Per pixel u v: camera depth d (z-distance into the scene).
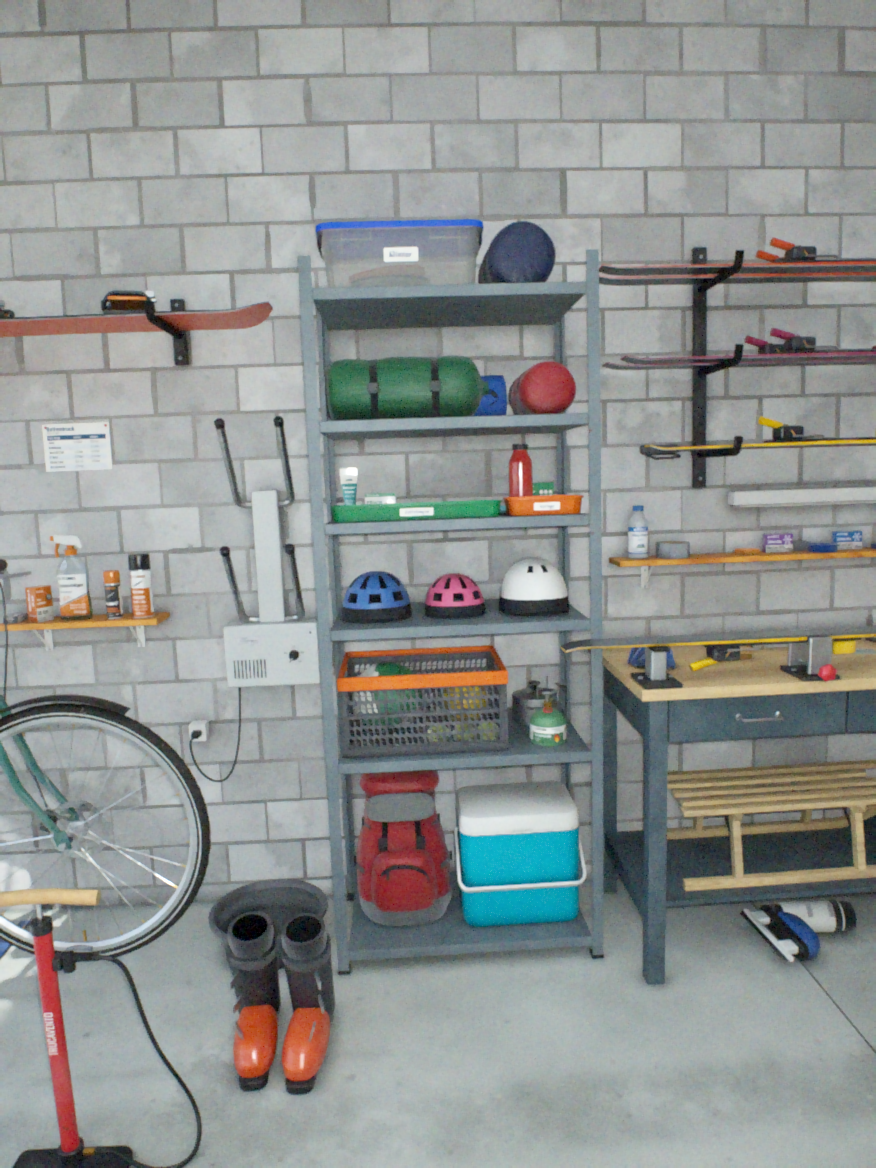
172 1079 1.873
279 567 2.493
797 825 2.580
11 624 2.407
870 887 2.220
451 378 2.077
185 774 1.965
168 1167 1.612
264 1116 1.754
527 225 2.067
